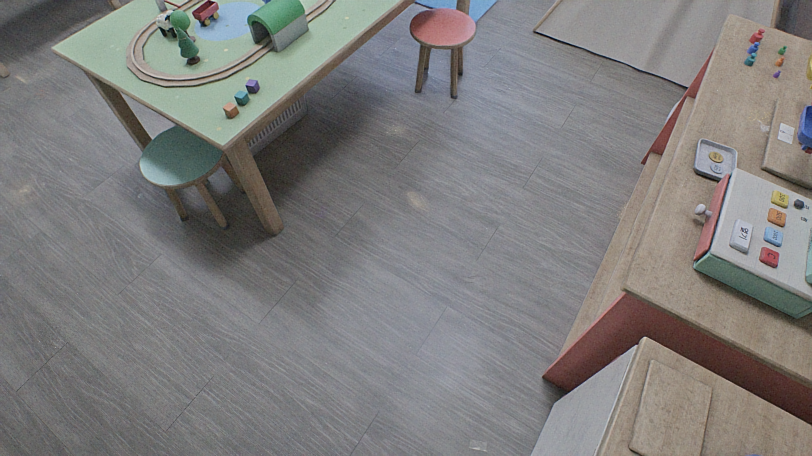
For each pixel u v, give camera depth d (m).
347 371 1.253
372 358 1.275
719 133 0.927
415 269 1.437
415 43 2.122
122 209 1.567
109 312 1.347
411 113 1.846
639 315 0.776
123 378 1.235
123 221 1.538
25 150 1.732
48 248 1.474
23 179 1.646
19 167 1.681
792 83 1.027
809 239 0.705
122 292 1.385
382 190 1.618
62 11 2.310
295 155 1.713
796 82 1.029
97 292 1.384
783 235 0.709
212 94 1.168
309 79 1.218
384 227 1.528
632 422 0.644
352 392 1.221
